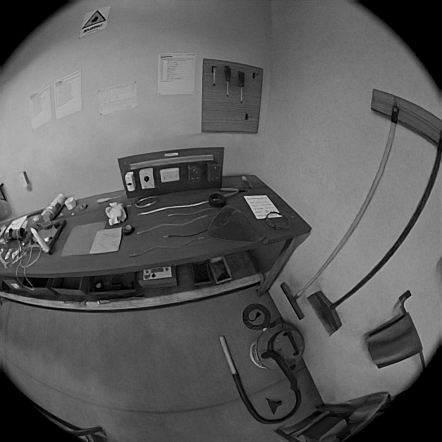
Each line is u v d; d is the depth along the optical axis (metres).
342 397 0.256
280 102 0.754
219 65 0.635
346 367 0.372
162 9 0.284
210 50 0.568
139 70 0.552
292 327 0.778
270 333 0.759
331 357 0.510
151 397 0.530
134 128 0.766
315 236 0.734
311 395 0.470
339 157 0.509
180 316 1.096
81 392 0.340
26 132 0.415
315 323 0.709
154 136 0.837
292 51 0.470
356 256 0.484
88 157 0.758
